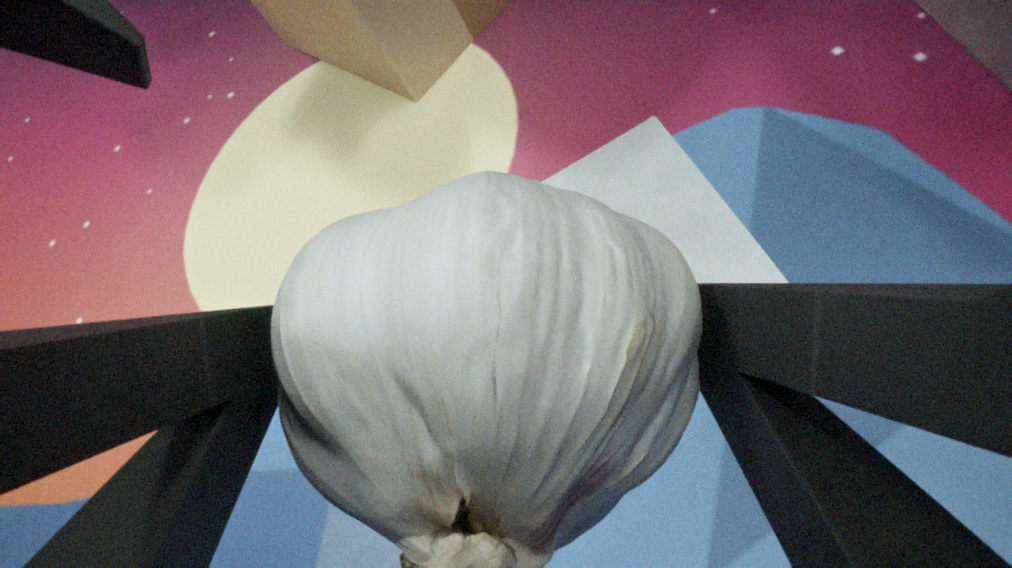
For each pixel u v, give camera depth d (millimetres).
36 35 90
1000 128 303
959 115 313
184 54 584
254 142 487
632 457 82
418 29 424
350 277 80
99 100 602
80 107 609
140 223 491
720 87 369
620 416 77
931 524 67
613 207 355
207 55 569
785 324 74
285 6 460
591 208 83
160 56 598
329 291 79
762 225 323
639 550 275
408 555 70
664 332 81
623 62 401
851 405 63
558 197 82
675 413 86
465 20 444
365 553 314
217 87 539
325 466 84
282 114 491
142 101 572
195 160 503
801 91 350
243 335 88
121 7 680
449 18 436
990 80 316
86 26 86
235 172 479
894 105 328
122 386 63
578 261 76
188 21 611
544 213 78
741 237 323
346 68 483
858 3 364
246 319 88
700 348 97
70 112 612
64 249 512
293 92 499
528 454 74
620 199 356
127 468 76
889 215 303
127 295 459
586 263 76
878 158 318
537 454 74
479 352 71
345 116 465
